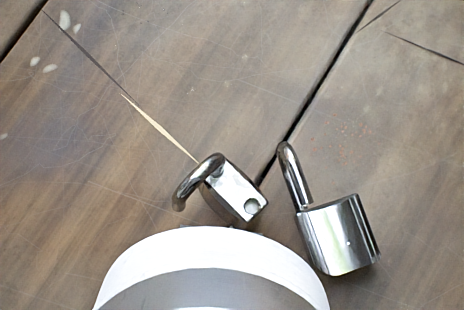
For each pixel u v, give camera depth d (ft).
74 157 1.116
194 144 1.140
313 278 0.738
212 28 1.187
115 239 1.095
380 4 1.228
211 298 0.538
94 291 1.075
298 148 1.156
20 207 1.091
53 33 1.157
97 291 1.075
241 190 1.015
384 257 1.131
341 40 1.207
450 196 1.164
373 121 1.180
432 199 1.160
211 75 1.168
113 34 1.167
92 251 1.087
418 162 1.172
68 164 1.113
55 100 1.133
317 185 1.146
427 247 1.141
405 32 1.221
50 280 1.072
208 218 1.116
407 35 1.220
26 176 1.102
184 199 0.919
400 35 1.219
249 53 1.183
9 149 1.109
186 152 1.135
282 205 1.133
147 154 1.129
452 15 1.237
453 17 1.236
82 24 1.166
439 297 1.126
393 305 1.116
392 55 1.209
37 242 1.082
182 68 1.166
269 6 1.206
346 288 1.114
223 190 1.013
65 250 1.084
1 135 1.112
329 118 1.173
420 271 1.132
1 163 1.103
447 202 1.161
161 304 0.538
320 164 1.154
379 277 1.123
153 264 0.685
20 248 1.078
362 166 1.161
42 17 1.162
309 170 1.150
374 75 1.198
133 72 1.156
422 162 1.172
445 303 1.124
